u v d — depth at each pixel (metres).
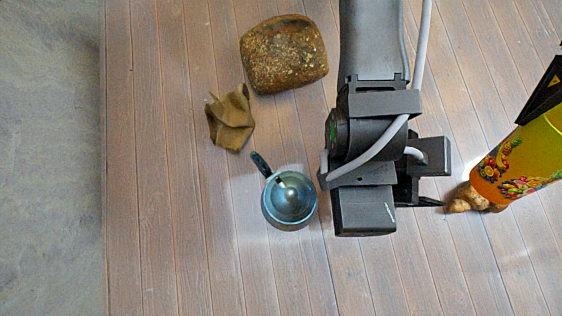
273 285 0.469
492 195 0.360
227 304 0.463
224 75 0.566
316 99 0.550
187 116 0.546
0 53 0.358
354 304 0.460
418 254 0.477
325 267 0.475
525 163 0.311
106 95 0.560
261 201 0.463
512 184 0.334
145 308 0.464
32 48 0.411
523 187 0.329
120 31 0.596
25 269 0.342
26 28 0.406
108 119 0.547
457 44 0.575
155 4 0.611
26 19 0.409
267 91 0.524
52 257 0.384
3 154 0.339
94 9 0.593
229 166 0.520
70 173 0.444
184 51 0.582
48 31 0.449
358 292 0.464
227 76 0.566
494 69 0.559
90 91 0.531
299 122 0.539
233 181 0.513
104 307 0.465
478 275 0.468
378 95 0.225
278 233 0.490
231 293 0.467
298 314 0.458
